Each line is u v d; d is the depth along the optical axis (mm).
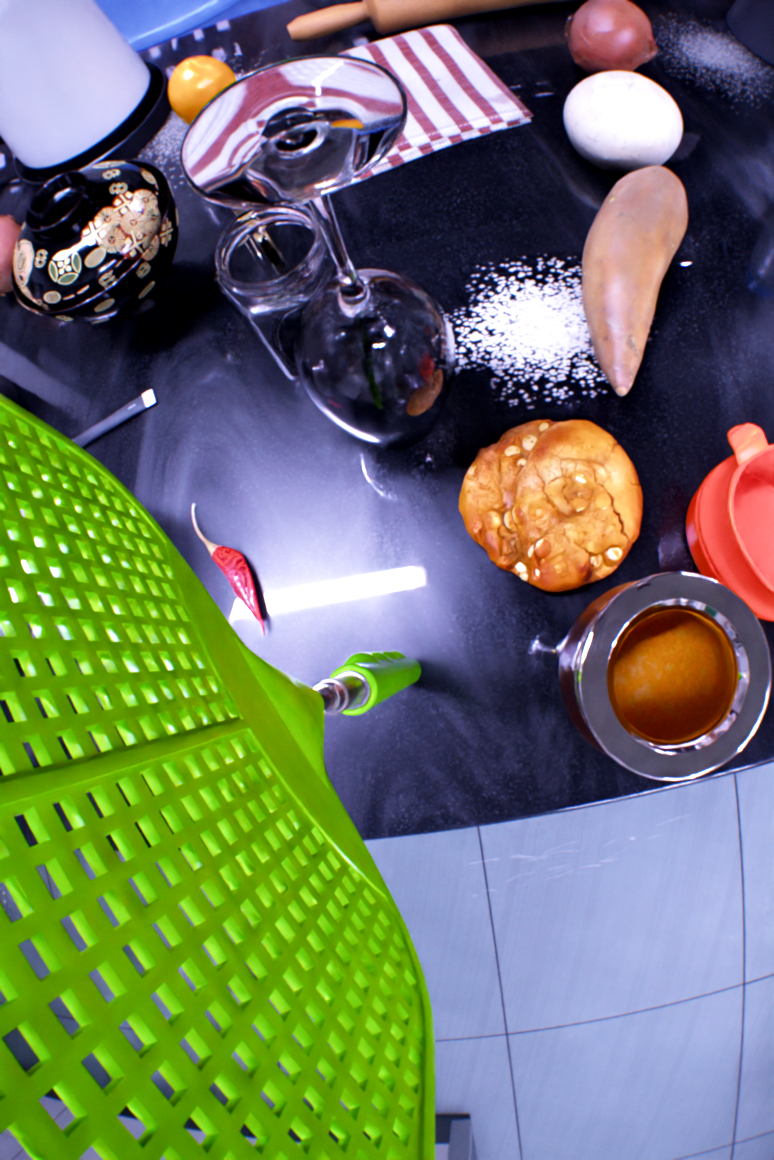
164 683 80
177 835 59
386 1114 51
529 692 327
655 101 301
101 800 53
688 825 1062
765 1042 940
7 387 403
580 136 336
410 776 332
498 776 324
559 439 315
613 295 304
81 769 51
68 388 409
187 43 457
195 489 377
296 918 71
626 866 1074
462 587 341
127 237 311
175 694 80
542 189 365
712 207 342
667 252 303
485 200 371
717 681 242
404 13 378
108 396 400
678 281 340
